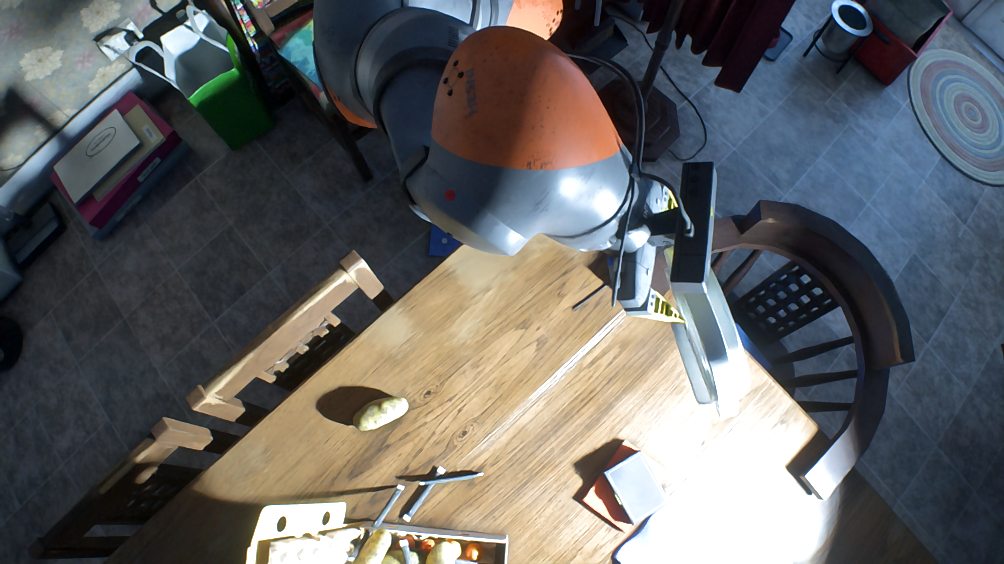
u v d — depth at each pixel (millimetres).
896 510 1624
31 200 1928
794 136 2017
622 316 1059
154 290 1859
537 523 956
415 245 1898
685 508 958
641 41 2137
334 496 970
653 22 1890
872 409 962
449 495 970
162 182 1980
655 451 989
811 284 1112
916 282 1850
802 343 1793
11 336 1807
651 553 923
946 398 1726
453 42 516
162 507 1065
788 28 2172
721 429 998
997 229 1912
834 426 1712
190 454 1701
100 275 1877
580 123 390
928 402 1724
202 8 1959
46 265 1891
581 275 1083
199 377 1773
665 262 1047
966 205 1941
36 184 1898
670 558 928
